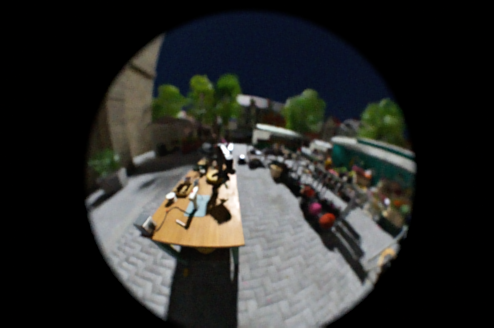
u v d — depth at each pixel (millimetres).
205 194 794
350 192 1170
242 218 1487
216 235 457
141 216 310
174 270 535
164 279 394
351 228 1102
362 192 747
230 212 642
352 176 946
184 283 453
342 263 601
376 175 2914
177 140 4558
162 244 407
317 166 1688
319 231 1184
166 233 371
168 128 5364
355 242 807
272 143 9547
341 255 713
